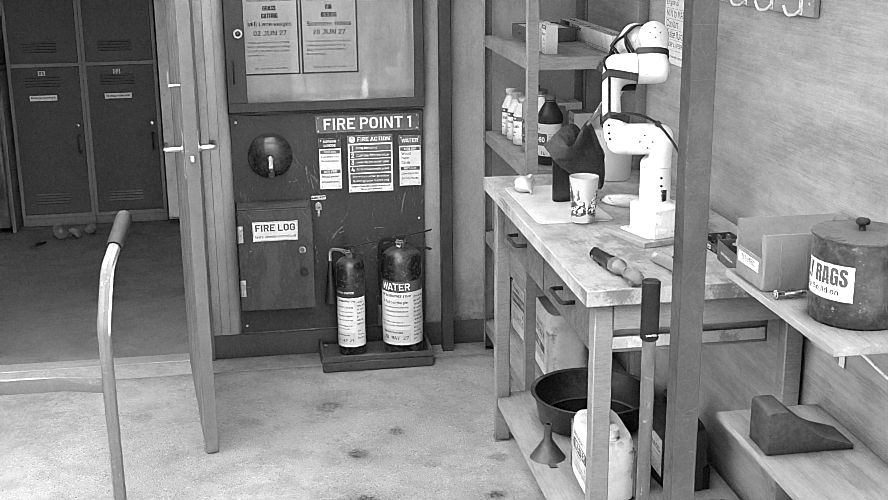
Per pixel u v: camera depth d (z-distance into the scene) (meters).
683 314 2.050
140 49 6.664
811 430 2.537
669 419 2.128
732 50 3.198
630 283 2.699
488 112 4.628
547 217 3.316
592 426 2.810
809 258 2.496
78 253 6.283
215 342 4.759
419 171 4.691
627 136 3.021
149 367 4.702
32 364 4.733
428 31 4.570
